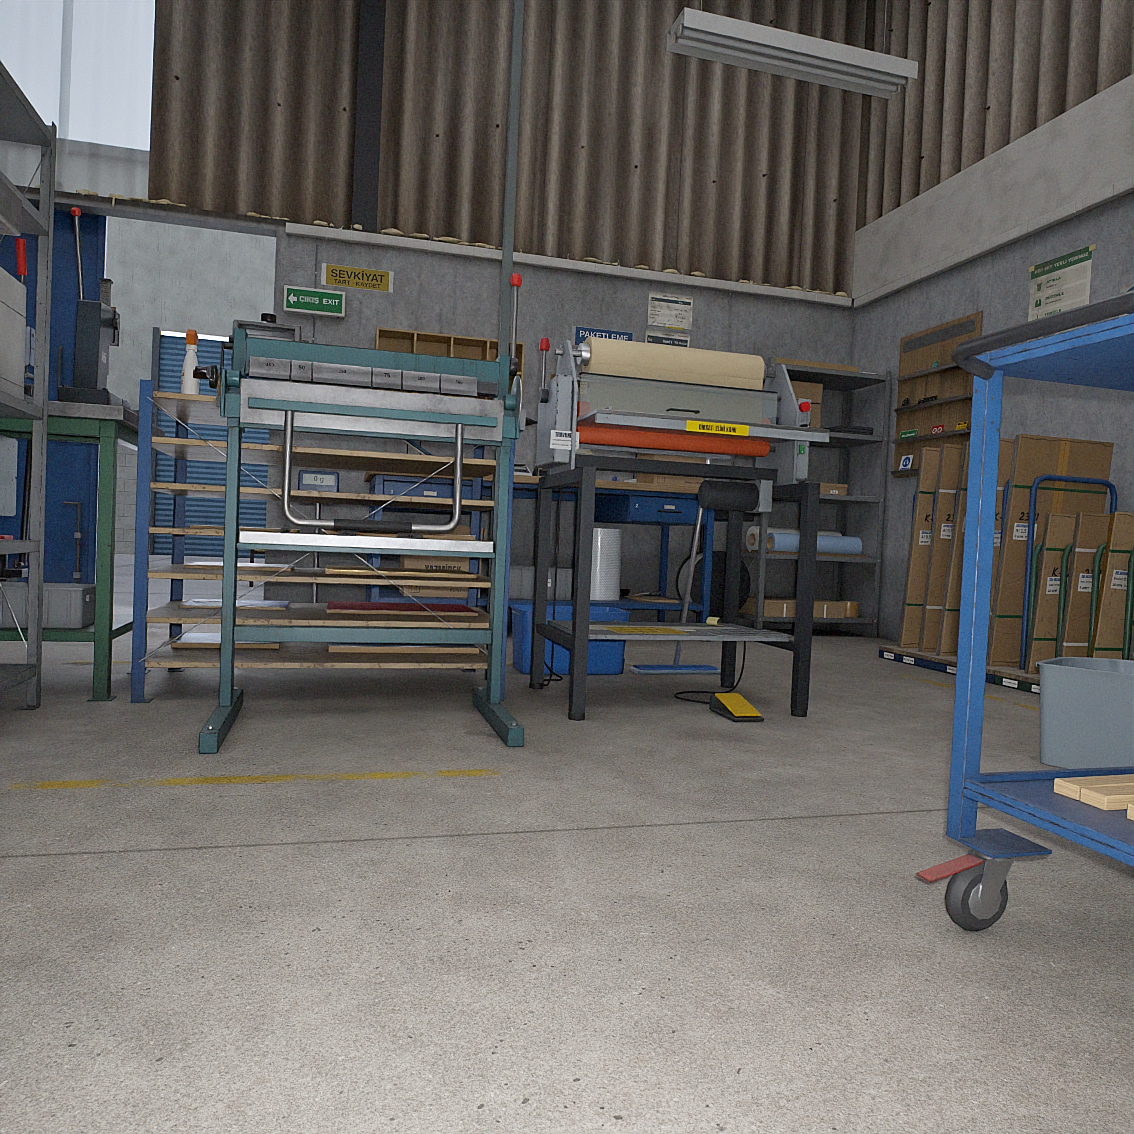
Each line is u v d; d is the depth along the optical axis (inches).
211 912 43.90
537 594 113.88
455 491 87.57
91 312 92.75
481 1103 29.99
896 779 76.07
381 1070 31.58
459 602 166.84
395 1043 33.32
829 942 43.64
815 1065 33.05
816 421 202.37
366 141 185.39
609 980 38.91
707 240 209.31
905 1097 31.28
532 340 197.02
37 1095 29.20
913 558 162.14
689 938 43.45
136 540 93.26
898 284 199.79
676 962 40.87
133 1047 32.21
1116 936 45.60
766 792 70.29
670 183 207.93
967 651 45.96
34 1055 31.40
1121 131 144.50
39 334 88.36
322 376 86.12
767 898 48.86
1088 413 149.39
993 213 173.02
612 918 45.40
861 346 215.84
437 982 38.06
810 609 102.83
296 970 38.52
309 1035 33.57
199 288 525.29
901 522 198.26
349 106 185.61
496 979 38.56
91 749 74.04
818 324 216.82
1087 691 80.58
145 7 173.60
